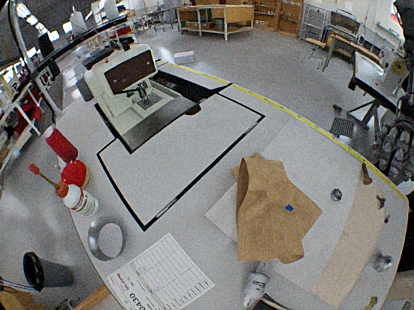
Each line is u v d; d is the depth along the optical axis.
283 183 0.237
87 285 0.624
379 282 0.118
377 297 0.099
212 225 0.226
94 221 0.204
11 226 0.664
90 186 0.265
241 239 0.203
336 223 0.208
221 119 0.354
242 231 0.211
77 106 0.461
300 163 0.280
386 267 0.118
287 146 0.304
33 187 1.062
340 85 1.974
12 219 0.730
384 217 0.192
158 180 0.272
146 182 0.270
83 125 0.382
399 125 0.129
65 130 0.382
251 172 0.220
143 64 0.290
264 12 3.748
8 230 0.603
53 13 4.592
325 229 0.206
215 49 2.689
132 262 0.188
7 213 0.744
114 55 0.272
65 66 4.991
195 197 0.253
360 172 0.259
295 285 0.163
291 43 3.199
